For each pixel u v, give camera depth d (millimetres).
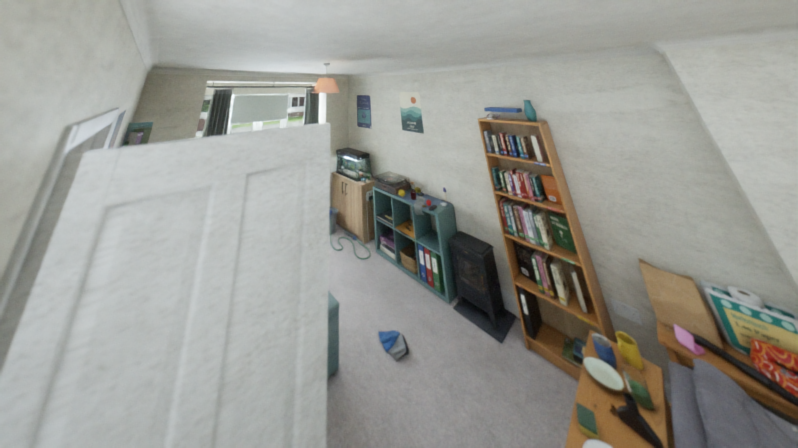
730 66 1513
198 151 721
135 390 523
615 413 1078
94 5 486
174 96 3100
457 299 2397
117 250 565
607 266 1884
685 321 1485
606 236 1921
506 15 1108
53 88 410
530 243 2069
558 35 1548
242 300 688
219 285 662
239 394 626
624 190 1905
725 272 1521
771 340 1313
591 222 1999
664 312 1547
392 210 3080
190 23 1156
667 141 1802
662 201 1759
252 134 835
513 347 1945
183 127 3059
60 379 474
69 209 536
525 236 2119
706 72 1575
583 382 1193
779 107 1366
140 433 511
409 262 2763
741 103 1457
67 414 465
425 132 3370
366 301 2391
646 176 1839
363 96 4546
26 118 349
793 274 1240
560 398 1621
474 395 1644
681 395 1090
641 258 1772
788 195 1293
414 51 2099
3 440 418
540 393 1649
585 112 2177
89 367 495
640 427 1009
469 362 1843
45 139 440
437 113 3296
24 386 444
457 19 1159
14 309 460
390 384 1713
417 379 1740
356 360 1869
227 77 3574
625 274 1810
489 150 2485
